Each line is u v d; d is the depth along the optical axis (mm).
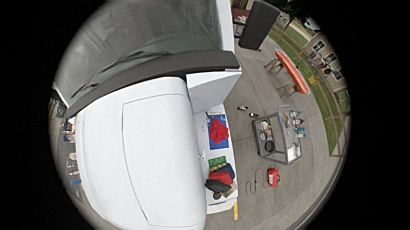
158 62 322
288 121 906
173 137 297
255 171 1435
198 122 705
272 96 1935
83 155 236
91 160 232
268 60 2450
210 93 452
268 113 1790
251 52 2511
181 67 316
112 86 302
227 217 1137
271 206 1117
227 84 421
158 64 320
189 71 339
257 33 300
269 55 2595
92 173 219
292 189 1178
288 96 1935
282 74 2268
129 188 235
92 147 243
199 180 326
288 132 857
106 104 285
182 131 314
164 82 323
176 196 252
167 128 295
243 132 1668
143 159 267
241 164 1492
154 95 311
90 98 291
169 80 332
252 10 183
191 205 257
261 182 1352
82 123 269
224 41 314
